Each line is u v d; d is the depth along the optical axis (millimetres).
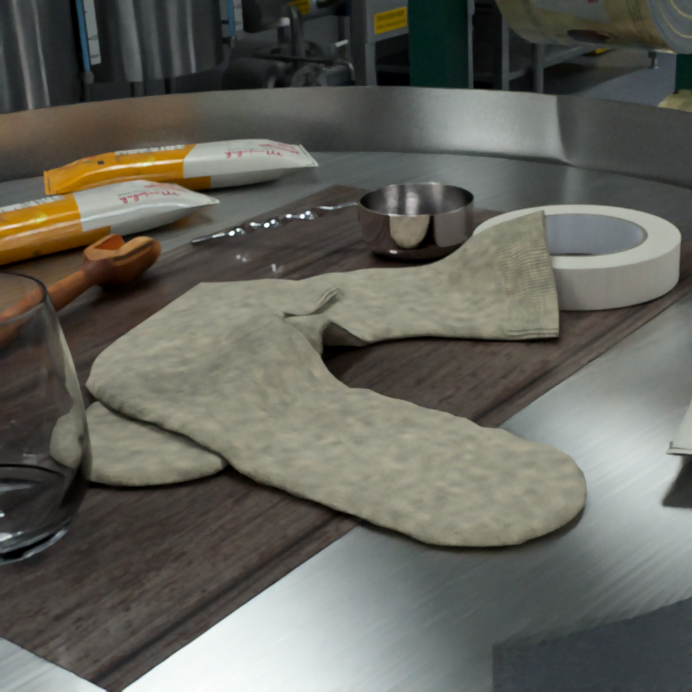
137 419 612
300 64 3657
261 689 434
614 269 718
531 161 1035
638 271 724
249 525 530
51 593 492
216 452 573
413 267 782
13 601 488
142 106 1074
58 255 865
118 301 778
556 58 4616
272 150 998
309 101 1081
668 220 870
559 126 1011
